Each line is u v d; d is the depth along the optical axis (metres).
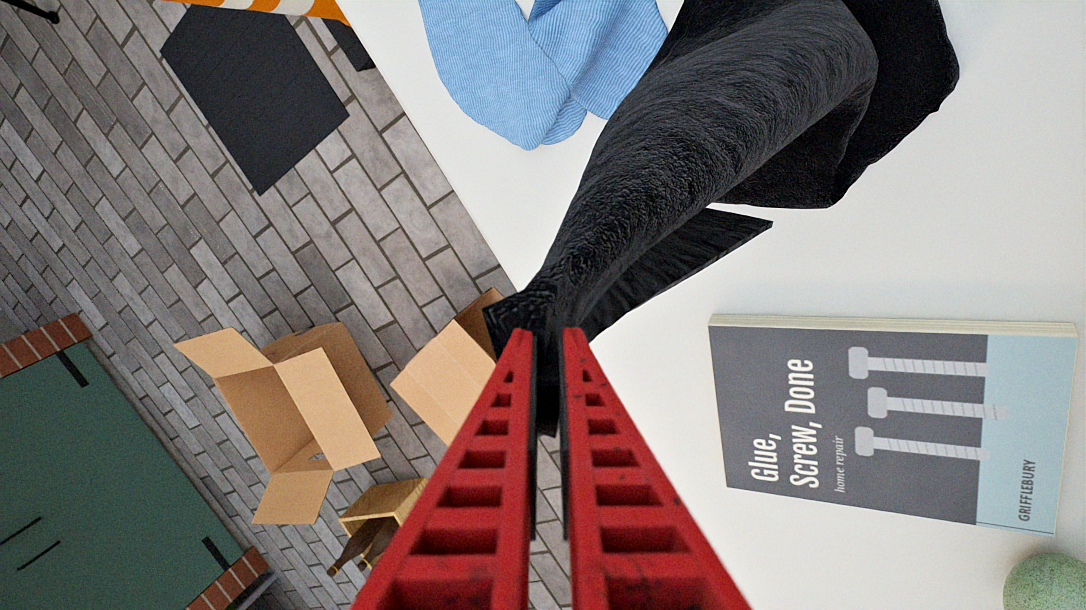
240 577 2.661
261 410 1.922
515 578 0.072
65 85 1.971
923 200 0.413
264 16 1.522
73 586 2.262
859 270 0.449
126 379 2.613
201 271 2.076
